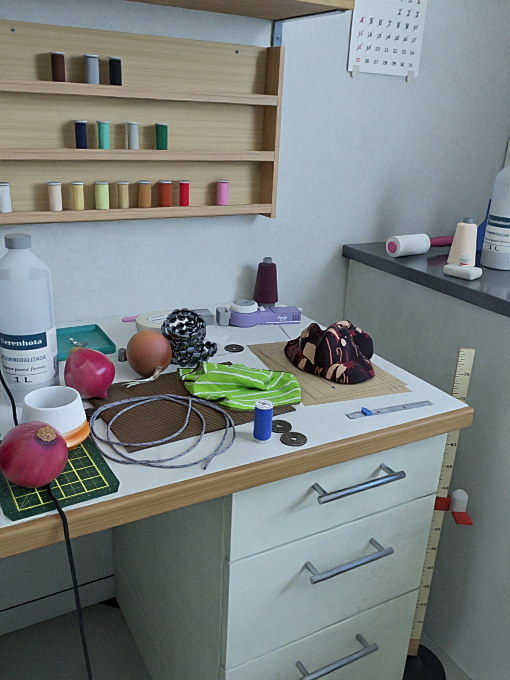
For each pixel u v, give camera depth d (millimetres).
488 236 1368
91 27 1106
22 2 1041
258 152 1284
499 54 1593
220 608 927
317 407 958
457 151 1636
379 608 1101
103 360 916
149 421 882
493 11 1536
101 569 1530
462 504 1226
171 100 1212
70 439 778
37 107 1100
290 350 1131
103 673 1366
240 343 1200
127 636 1463
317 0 1042
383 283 1473
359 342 1091
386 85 1456
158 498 730
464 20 1502
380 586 1079
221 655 958
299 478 886
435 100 1542
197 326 1071
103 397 935
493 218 1349
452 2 1467
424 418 941
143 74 1170
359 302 1564
